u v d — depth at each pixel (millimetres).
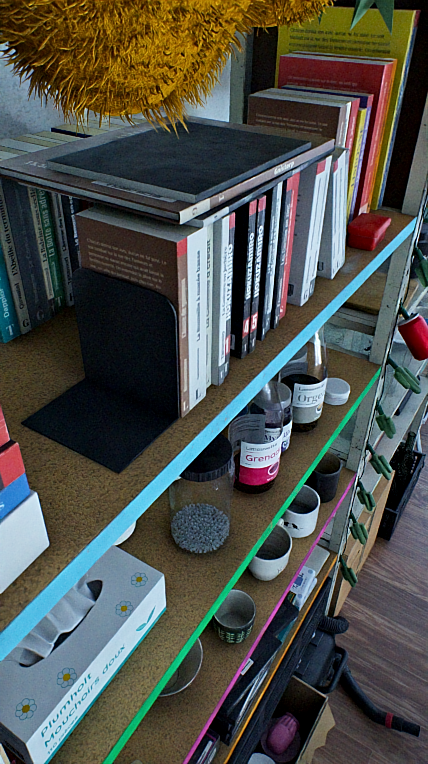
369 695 1793
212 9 169
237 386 587
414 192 992
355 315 1234
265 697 1309
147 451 506
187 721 925
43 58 176
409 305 1275
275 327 683
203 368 549
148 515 859
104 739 611
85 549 420
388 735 1701
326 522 1262
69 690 578
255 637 1042
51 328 675
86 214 483
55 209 646
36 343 647
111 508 452
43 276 662
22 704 567
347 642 1930
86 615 649
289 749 1486
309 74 877
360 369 1186
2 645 372
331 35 929
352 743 1681
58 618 634
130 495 463
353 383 1145
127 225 465
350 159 844
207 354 560
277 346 651
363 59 881
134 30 164
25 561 401
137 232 455
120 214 485
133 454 499
